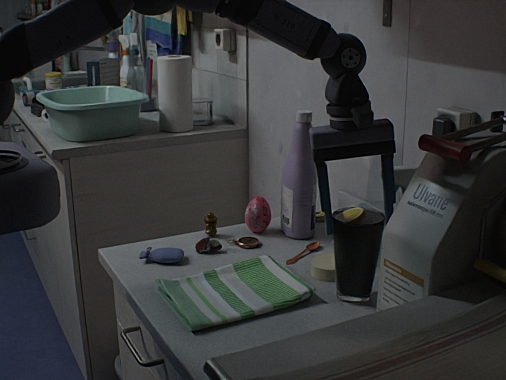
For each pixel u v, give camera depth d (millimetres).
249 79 1899
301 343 730
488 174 836
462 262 859
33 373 2191
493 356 685
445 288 857
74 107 1698
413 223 881
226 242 1314
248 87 1912
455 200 838
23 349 2347
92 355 1909
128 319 1236
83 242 1800
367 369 672
